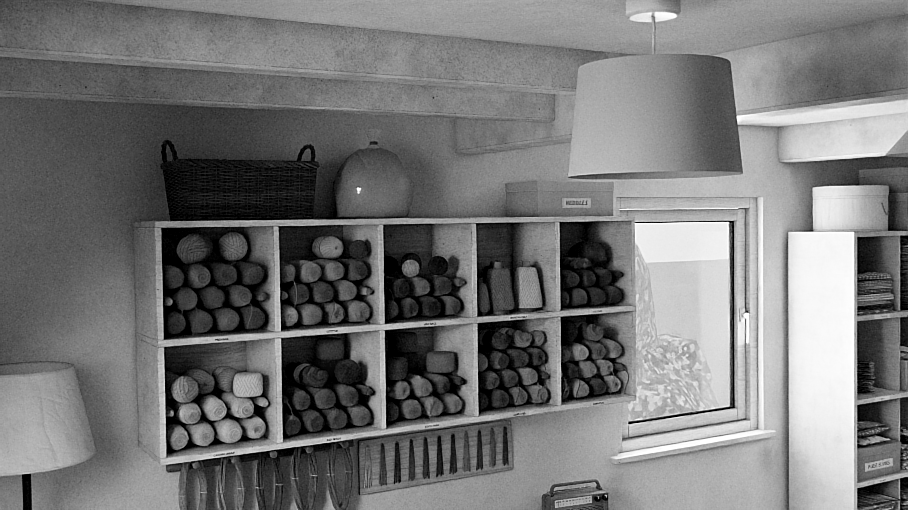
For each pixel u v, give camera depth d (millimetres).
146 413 2713
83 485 2749
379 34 1936
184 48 1741
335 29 1888
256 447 2722
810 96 2054
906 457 4135
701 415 4031
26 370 2603
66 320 2717
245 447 2709
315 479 3036
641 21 1725
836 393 3975
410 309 3011
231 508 2969
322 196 3098
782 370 4198
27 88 2116
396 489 3256
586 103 1638
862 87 1944
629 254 3413
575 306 3369
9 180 2635
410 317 3109
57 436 2401
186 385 2635
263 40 1815
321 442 2822
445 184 3327
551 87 2154
